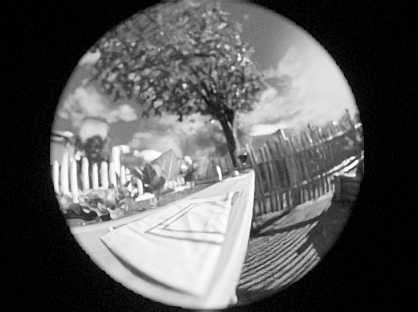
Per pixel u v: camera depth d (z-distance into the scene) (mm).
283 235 616
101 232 70
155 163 630
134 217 166
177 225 108
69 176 2545
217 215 123
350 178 357
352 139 391
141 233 83
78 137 2174
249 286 244
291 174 1066
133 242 62
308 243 350
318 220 499
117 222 127
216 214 127
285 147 1197
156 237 77
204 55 1474
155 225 109
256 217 1206
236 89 2388
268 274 287
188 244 66
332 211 445
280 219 904
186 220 122
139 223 114
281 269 276
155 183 544
